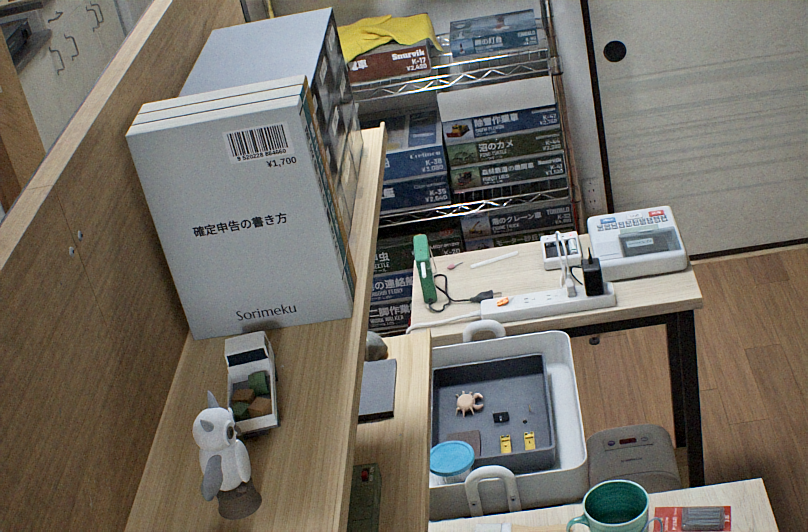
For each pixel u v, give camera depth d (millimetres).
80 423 817
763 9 3111
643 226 2260
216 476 822
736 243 3497
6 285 735
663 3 3116
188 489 891
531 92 2955
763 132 3303
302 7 3133
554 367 2106
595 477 2457
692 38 3164
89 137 913
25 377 742
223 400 984
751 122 3288
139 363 952
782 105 3257
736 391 2975
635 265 2174
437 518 1825
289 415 948
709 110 3274
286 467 892
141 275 988
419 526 1244
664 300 2115
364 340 1036
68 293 831
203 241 1018
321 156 1025
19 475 712
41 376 766
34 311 770
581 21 3127
